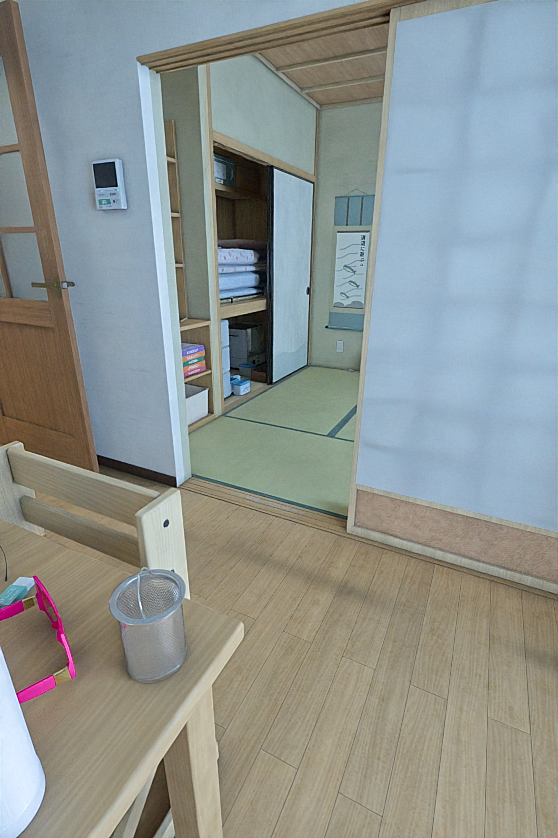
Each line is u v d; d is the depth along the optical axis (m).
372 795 1.005
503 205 1.280
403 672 1.304
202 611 0.581
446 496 1.675
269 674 1.293
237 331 4.571
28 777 0.356
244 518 2.059
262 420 3.278
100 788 0.387
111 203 1.851
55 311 2.090
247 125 3.046
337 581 1.667
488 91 1.207
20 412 2.578
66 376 2.221
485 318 1.404
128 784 0.392
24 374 2.422
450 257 1.390
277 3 1.345
